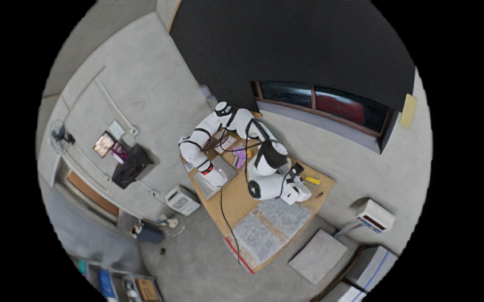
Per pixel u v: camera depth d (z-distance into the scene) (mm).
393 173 203
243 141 1168
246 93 788
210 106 1590
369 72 165
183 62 1161
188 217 1754
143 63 910
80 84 489
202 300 694
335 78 286
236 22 391
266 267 906
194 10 445
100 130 858
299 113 621
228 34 486
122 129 1016
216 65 794
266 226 579
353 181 455
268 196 392
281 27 290
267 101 818
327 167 598
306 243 930
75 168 669
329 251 694
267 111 755
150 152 1344
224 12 370
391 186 219
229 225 672
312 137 575
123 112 987
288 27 272
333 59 245
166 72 1107
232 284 843
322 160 606
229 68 716
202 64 930
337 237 760
